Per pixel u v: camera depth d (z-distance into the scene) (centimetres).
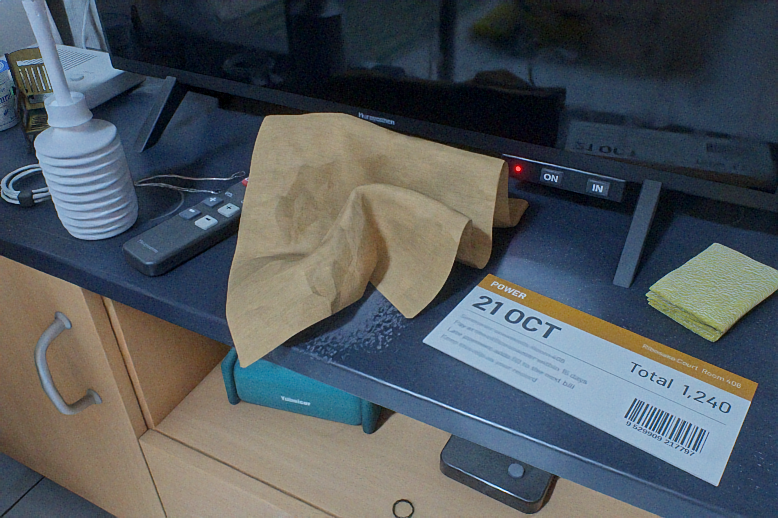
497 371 47.3
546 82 56.3
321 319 49.0
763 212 63.3
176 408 77.6
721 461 41.1
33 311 69.1
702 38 49.0
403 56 61.3
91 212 59.3
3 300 71.1
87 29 105.1
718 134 52.2
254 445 73.3
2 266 66.7
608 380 46.5
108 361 67.5
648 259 57.8
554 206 64.7
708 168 54.0
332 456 72.0
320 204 61.4
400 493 68.3
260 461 71.7
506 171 55.1
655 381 46.3
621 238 60.3
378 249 56.2
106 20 76.6
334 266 50.5
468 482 67.9
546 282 55.5
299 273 50.0
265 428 75.2
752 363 47.9
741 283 52.4
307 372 50.6
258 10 66.0
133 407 72.9
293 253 58.8
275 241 59.4
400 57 61.5
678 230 61.1
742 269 53.9
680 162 54.7
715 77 50.0
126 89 87.2
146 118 81.7
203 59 72.9
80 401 71.7
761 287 52.0
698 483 40.1
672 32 49.7
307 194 61.2
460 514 66.3
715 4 47.5
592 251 58.8
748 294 51.3
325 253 50.5
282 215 59.6
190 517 80.0
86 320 64.6
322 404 73.0
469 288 55.0
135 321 67.9
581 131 57.3
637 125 54.7
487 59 57.7
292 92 69.6
